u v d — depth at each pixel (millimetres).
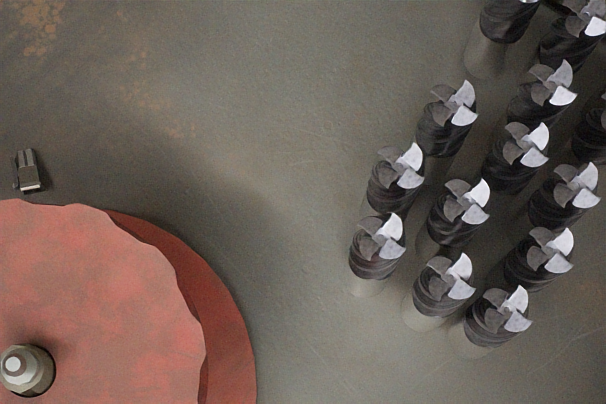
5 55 572
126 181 563
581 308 552
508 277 504
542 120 487
